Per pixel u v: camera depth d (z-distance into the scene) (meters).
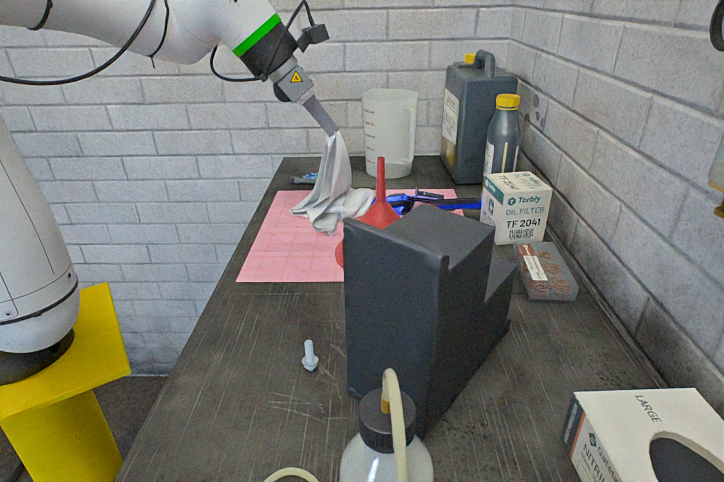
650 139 0.564
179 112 1.260
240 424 0.499
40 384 0.689
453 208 0.927
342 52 1.175
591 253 0.720
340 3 1.120
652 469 0.373
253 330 0.637
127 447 1.488
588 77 0.726
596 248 0.704
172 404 0.525
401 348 0.436
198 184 1.364
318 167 1.211
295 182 1.102
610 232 0.661
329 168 0.914
